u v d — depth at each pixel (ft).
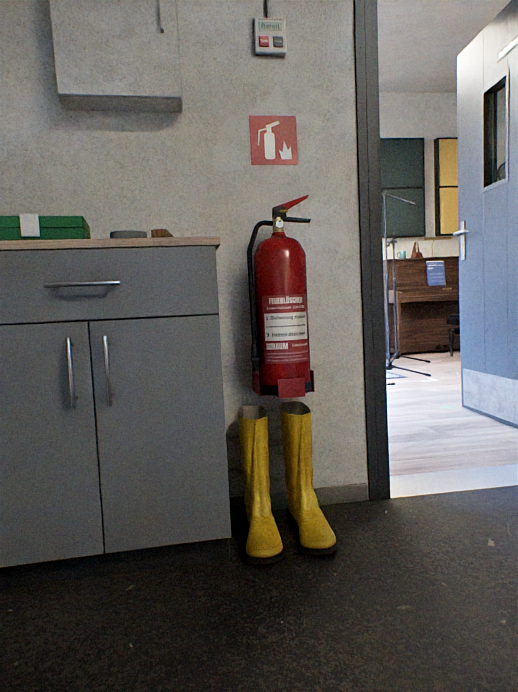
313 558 4.524
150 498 4.268
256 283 5.007
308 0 5.311
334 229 5.518
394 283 17.863
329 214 5.498
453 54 18.535
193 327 4.229
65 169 5.043
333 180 5.480
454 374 15.047
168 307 4.185
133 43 4.728
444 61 19.021
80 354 4.100
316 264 5.512
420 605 3.773
